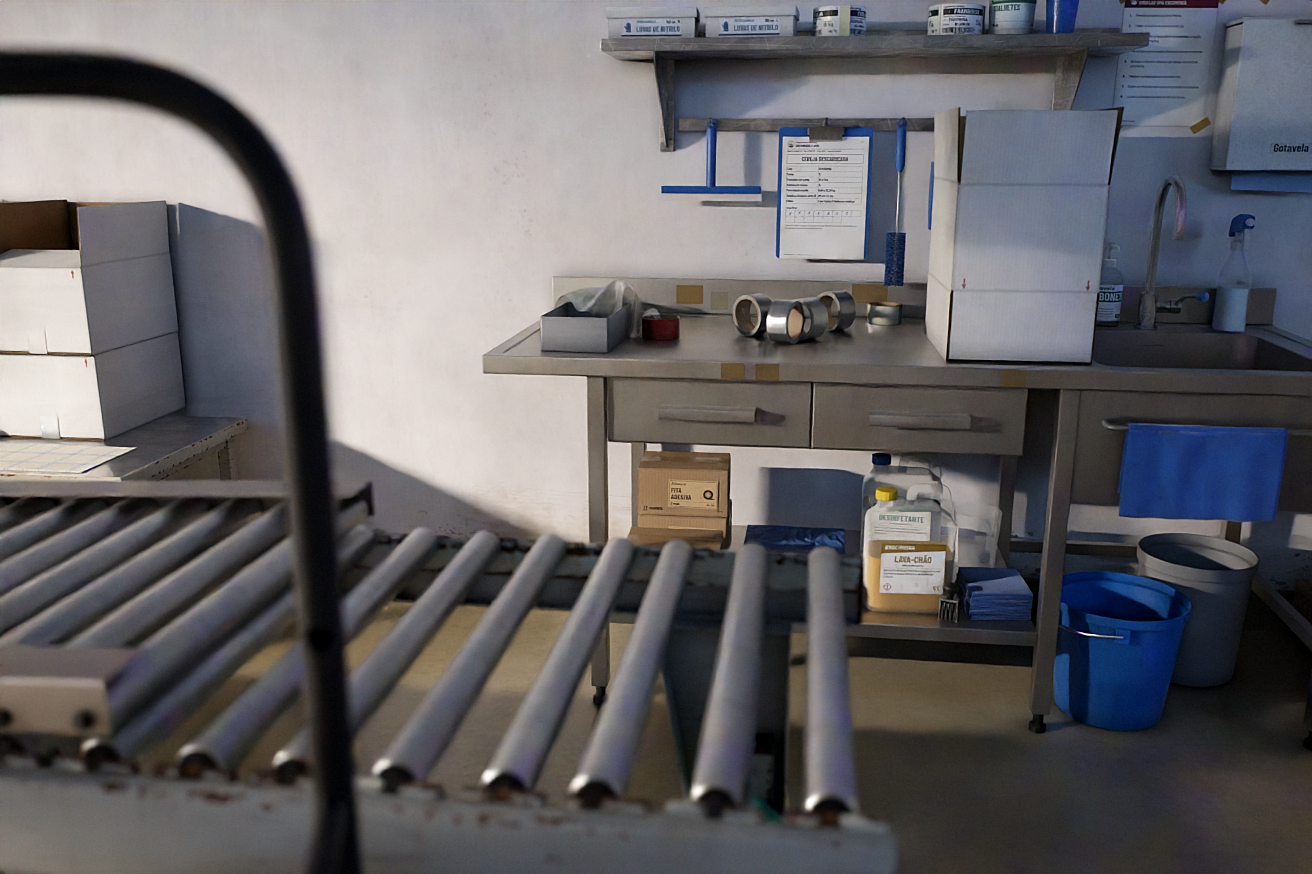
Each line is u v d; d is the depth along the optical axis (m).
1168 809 2.133
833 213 2.793
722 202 2.879
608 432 2.379
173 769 0.904
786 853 0.827
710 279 2.897
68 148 3.072
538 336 2.590
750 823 0.846
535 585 1.272
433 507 3.196
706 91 2.816
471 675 1.045
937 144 2.492
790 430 2.326
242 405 3.195
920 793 2.185
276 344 0.669
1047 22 2.467
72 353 2.777
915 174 2.800
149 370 3.016
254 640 1.138
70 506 1.435
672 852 0.839
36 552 1.264
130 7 2.953
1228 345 2.650
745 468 3.047
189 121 0.629
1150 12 2.639
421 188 2.972
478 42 2.859
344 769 0.740
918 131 2.774
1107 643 2.359
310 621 0.709
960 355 2.278
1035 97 2.719
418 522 3.214
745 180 2.857
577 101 2.863
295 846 0.882
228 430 2.978
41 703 0.908
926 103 2.755
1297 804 2.150
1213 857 1.989
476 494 3.169
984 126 2.150
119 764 0.910
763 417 2.327
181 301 3.140
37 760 0.920
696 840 0.834
